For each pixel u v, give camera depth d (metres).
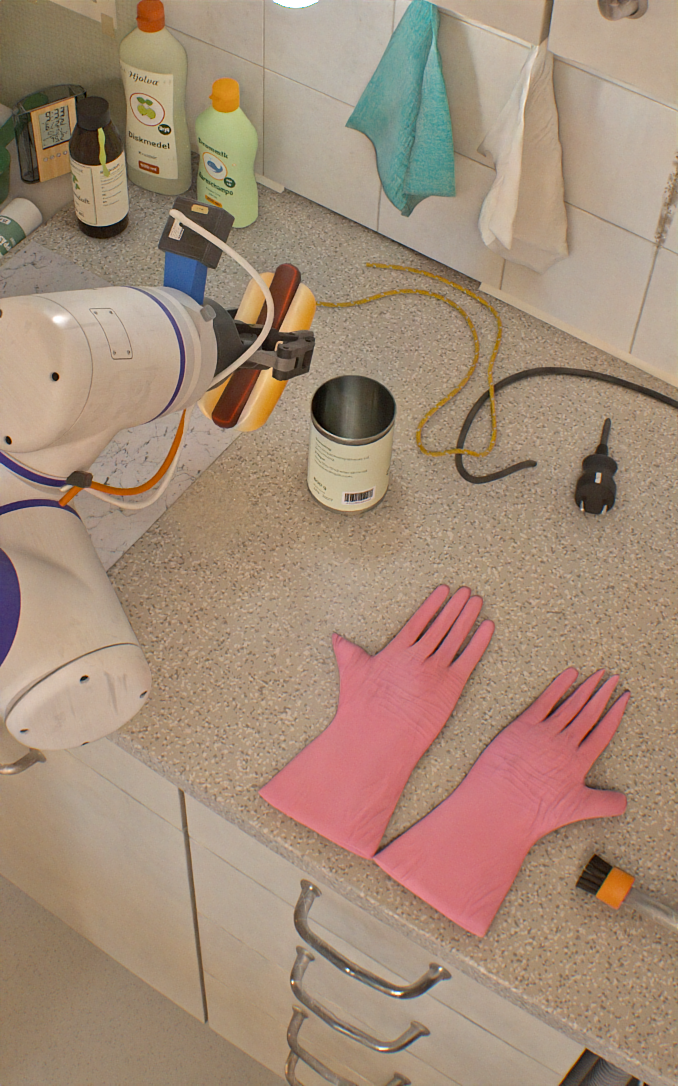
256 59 1.480
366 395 1.270
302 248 1.518
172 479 1.306
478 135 1.358
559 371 1.395
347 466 1.232
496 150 1.351
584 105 1.257
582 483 1.267
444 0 0.836
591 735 1.118
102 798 1.339
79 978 1.845
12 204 1.579
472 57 1.303
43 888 1.745
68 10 1.632
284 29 1.428
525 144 1.259
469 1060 1.204
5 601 0.832
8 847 1.716
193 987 1.614
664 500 1.293
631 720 1.138
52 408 0.886
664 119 1.212
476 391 1.383
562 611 1.212
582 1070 1.608
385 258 1.509
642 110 1.221
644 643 1.189
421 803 1.090
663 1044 0.950
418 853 1.048
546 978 0.989
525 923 1.020
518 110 1.258
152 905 1.480
